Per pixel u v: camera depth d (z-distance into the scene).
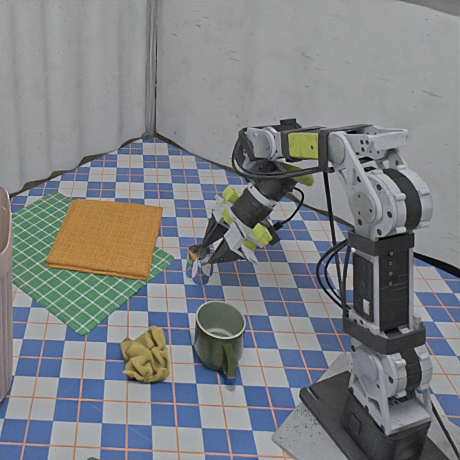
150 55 1.629
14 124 1.387
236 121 1.496
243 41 1.410
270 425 0.835
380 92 1.169
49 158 1.507
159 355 0.920
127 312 1.050
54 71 1.444
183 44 1.558
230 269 1.159
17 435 0.825
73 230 1.263
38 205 1.383
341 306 0.836
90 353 0.962
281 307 1.058
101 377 0.917
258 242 0.950
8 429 0.834
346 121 1.253
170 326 1.017
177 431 0.827
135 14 1.586
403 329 0.755
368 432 0.759
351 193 0.744
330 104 1.269
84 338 0.993
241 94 1.457
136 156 1.618
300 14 1.278
